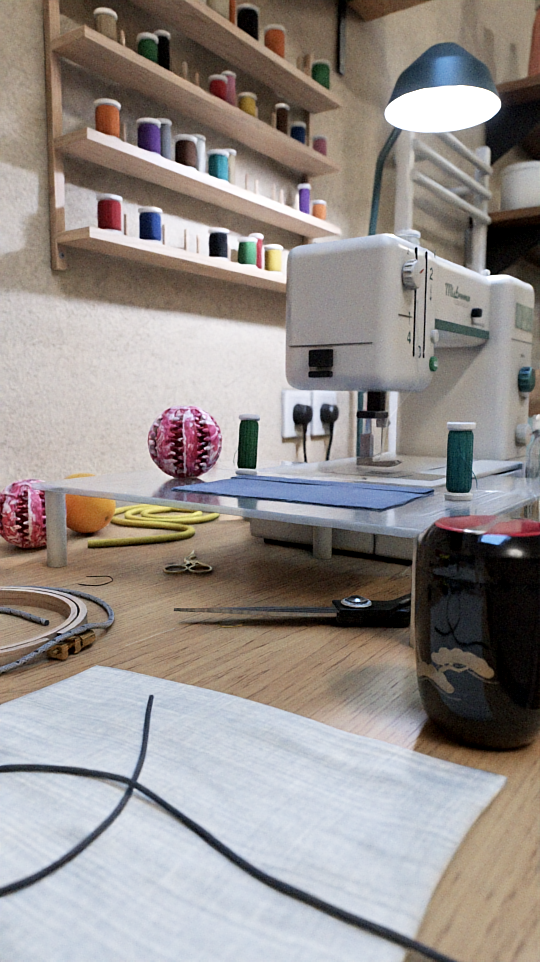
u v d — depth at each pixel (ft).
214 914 0.681
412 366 2.193
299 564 2.114
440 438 2.991
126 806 0.857
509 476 2.641
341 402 4.674
